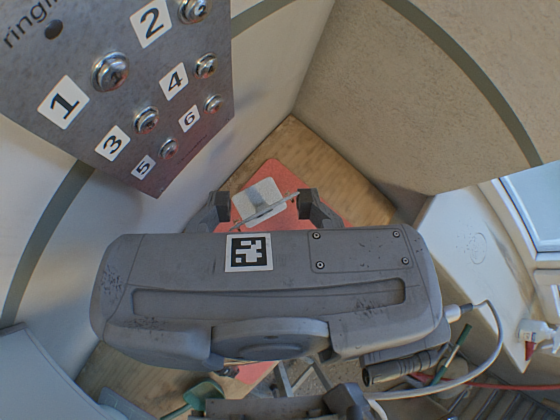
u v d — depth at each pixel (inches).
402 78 11.62
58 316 8.19
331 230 5.73
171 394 18.44
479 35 6.17
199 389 18.83
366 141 19.04
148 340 3.43
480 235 18.09
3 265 3.65
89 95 3.24
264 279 4.82
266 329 3.60
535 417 26.61
